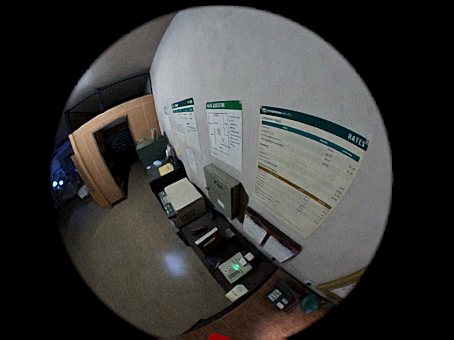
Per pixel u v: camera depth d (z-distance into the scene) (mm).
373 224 121
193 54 470
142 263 1296
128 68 990
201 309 818
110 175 2038
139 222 1985
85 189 2253
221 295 1001
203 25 252
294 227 492
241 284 670
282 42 155
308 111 253
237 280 704
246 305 489
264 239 787
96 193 1962
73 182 2549
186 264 1387
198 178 1445
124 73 1087
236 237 1044
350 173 202
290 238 535
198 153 1100
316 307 168
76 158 1240
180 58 586
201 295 1000
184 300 913
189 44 427
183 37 406
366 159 140
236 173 735
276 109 341
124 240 1587
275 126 381
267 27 132
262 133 445
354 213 205
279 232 583
